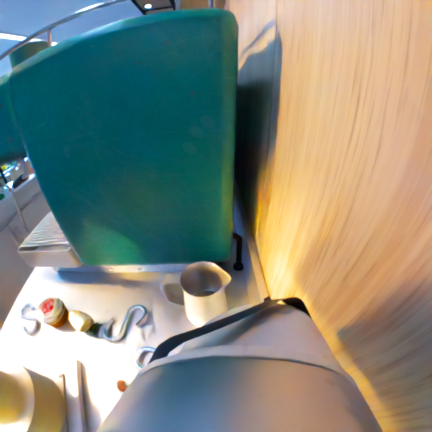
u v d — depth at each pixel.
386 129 0.062
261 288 0.293
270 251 0.274
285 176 0.198
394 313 0.065
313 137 0.130
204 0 0.493
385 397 0.057
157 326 0.328
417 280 0.054
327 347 0.055
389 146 0.063
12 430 0.078
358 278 0.094
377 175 0.074
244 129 0.410
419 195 0.052
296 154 0.164
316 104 0.115
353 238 0.098
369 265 0.085
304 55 0.109
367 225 0.086
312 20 0.080
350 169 0.094
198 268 0.328
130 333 0.312
